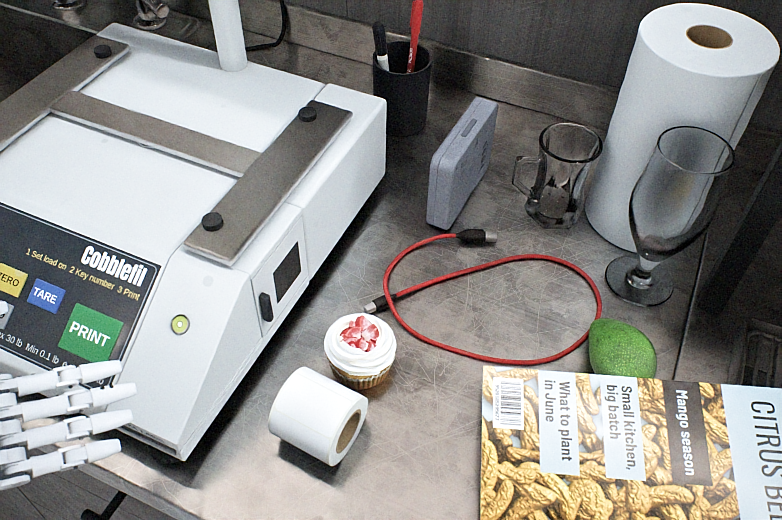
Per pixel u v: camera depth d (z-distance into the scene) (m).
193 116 0.732
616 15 0.830
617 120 0.718
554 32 0.877
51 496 0.917
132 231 0.623
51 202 0.645
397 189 0.848
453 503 0.595
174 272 0.601
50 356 0.611
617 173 0.738
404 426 0.641
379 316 0.723
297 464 0.616
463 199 0.812
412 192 0.845
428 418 0.647
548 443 0.596
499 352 0.696
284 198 0.643
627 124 0.700
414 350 0.696
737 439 0.597
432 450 0.626
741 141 0.858
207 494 0.597
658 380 0.622
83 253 0.623
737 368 0.653
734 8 0.770
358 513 0.588
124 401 0.589
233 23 0.745
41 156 0.687
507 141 0.911
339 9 0.989
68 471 0.778
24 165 0.678
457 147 0.743
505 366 0.685
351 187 0.745
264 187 0.646
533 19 0.878
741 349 0.667
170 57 0.802
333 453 0.587
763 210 0.626
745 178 0.871
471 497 0.599
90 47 0.792
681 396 0.615
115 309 0.606
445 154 0.735
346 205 0.749
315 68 1.011
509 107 0.958
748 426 0.602
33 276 0.629
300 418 0.583
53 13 1.093
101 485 0.757
